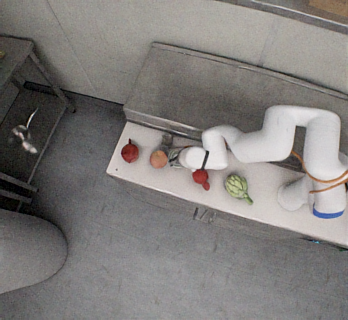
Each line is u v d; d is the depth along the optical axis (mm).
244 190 987
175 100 1098
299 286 1670
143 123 1175
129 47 1371
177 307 1664
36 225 1456
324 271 1695
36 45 1610
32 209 1946
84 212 1928
